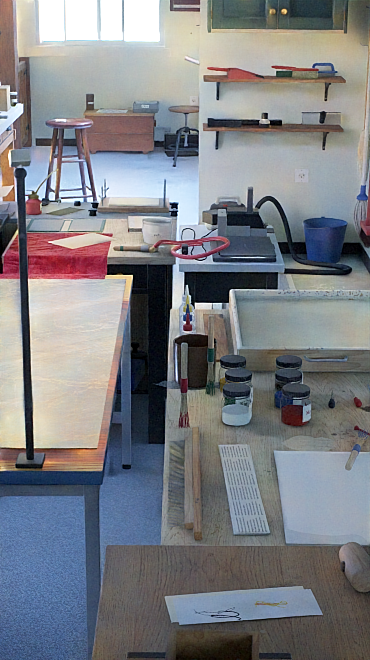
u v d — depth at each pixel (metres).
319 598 1.848
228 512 2.174
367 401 2.715
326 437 2.512
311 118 7.314
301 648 1.715
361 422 2.594
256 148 7.413
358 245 7.590
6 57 10.213
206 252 4.336
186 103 11.580
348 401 2.714
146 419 4.906
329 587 1.881
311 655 1.699
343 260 7.454
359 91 7.307
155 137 11.614
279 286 6.866
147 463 4.486
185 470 2.319
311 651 1.708
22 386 3.152
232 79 7.067
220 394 2.751
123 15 11.382
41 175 10.177
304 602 1.834
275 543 2.061
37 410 2.988
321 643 1.728
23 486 2.672
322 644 1.726
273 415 2.629
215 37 7.208
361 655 1.700
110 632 1.752
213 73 7.273
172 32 11.376
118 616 1.794
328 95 7.315
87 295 3.985
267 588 1.875
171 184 9.829
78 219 4.974
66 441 2.802
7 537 3.914
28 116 11.529
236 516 2.151
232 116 7.353
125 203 5.073
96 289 4.056
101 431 2.867
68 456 2.725
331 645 1.723
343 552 1.913
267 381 2.836
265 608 1.817
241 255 4.310
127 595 1.853
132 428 4.813
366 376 2.875
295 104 7.331
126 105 11.585
